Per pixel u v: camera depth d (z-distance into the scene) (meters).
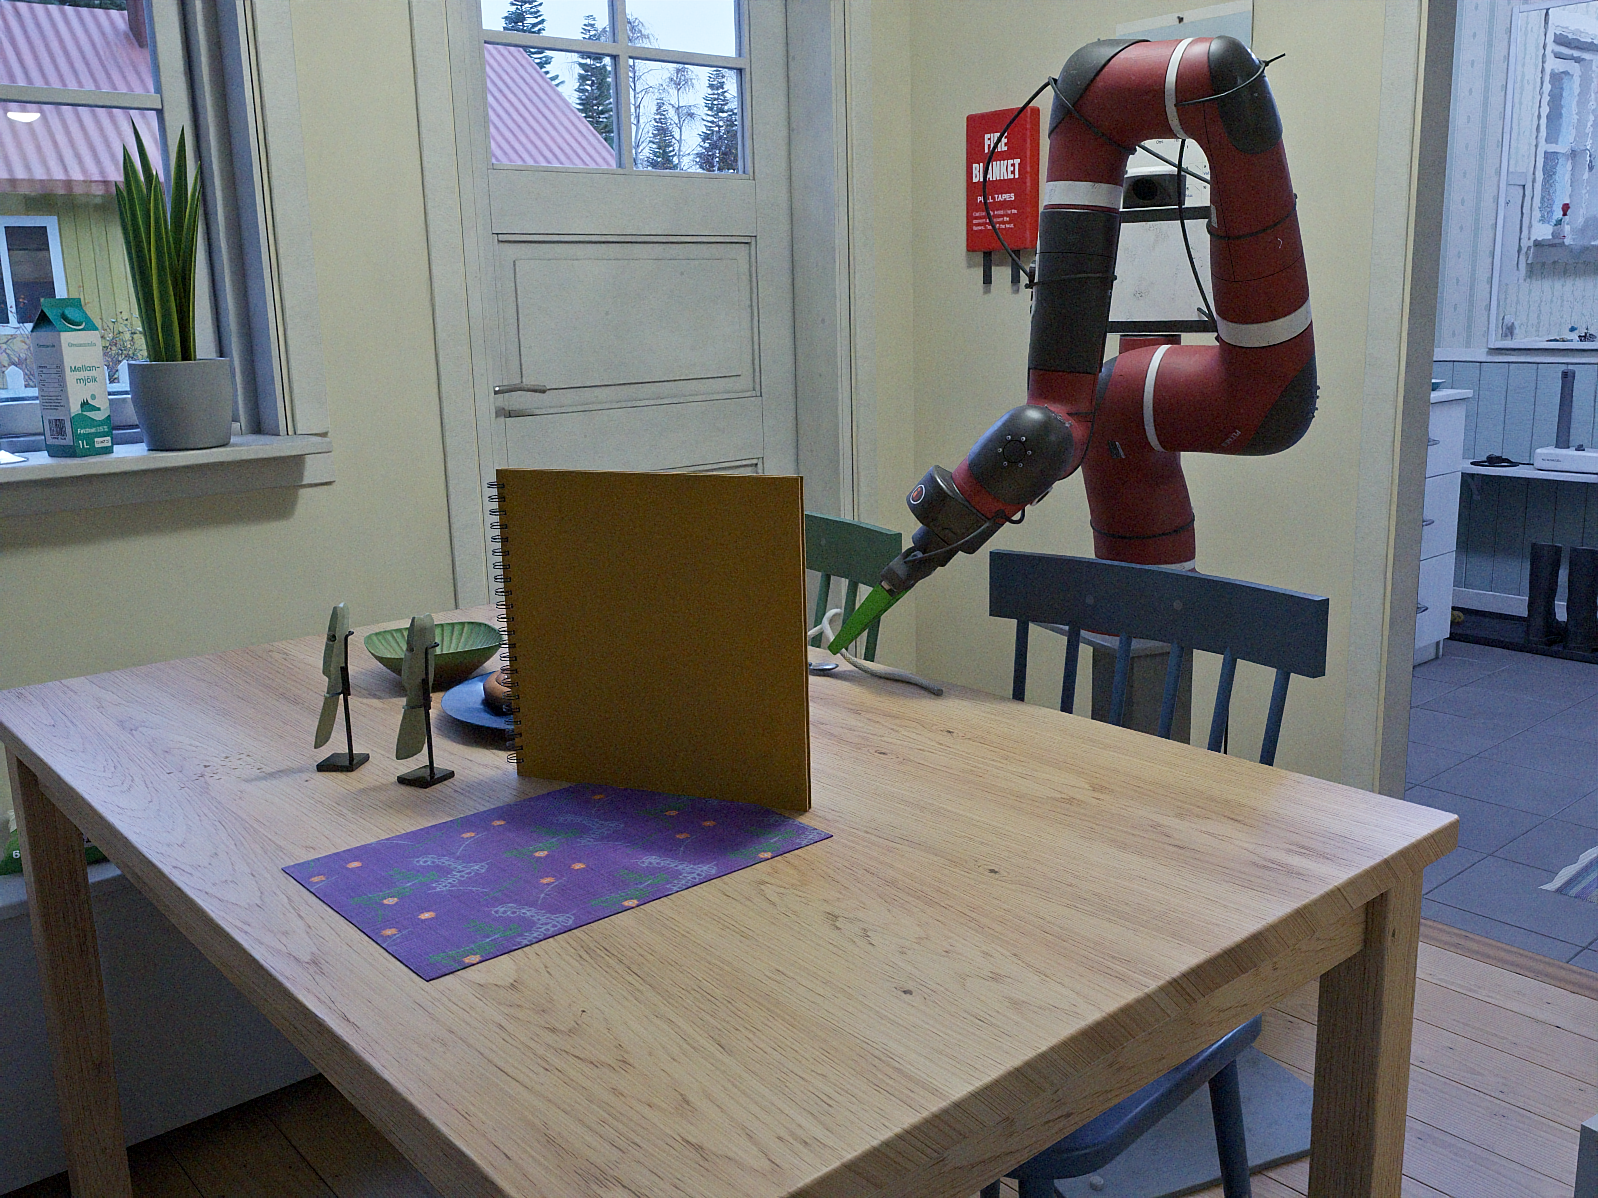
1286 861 1.106
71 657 2.194
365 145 2.384
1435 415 4.167
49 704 1.638
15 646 2.140
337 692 1.373
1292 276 1.573
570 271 2.857
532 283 2.805
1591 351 4.569
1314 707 2.650
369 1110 0.972
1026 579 1.652
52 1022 1.734
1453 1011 2.313
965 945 0.978
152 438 2.154
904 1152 0.768
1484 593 4.955
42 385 2.088
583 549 1.271
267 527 2.366
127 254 2.142
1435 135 2.373
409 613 2.558
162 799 1.310
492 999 0.919
